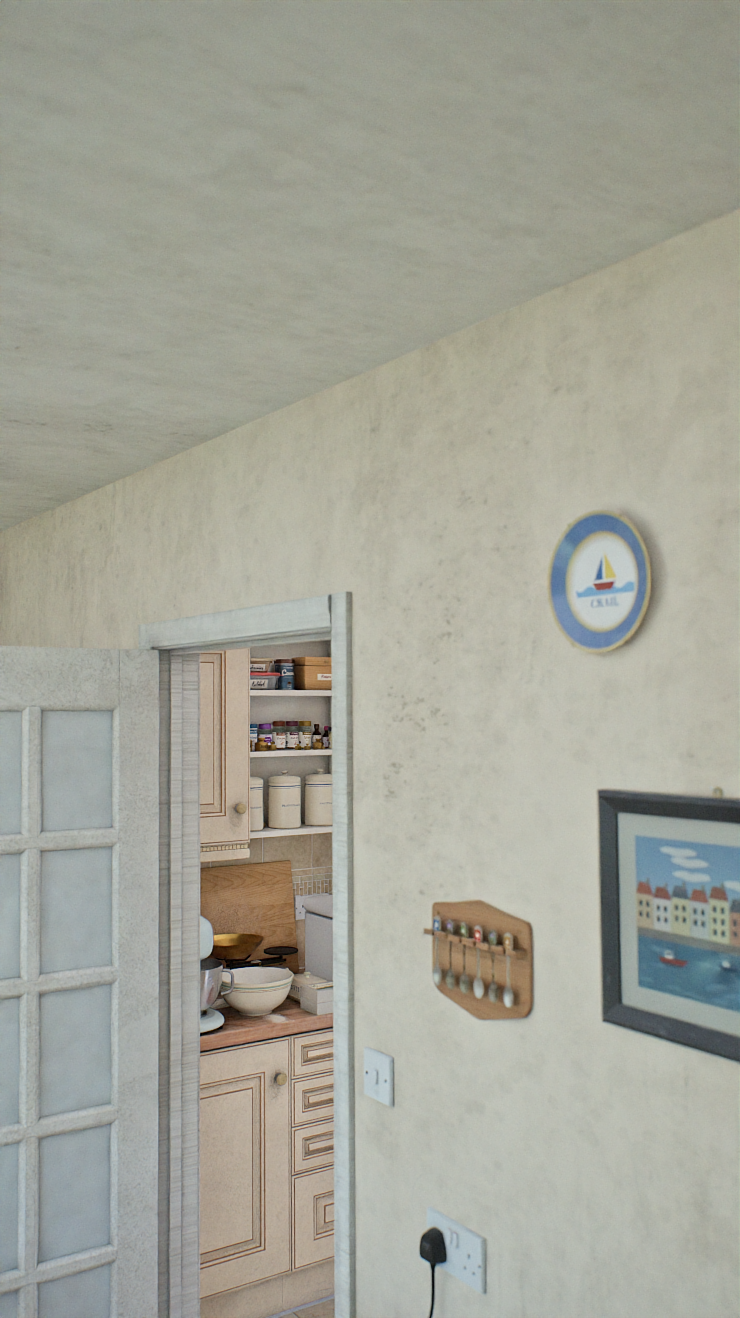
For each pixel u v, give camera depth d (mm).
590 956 1661
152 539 2982
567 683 1712
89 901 2807
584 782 1679
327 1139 3631
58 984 2740
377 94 1192
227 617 2586
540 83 1173
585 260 1638
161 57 1121
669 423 1560
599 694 1657
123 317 1863
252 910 4118
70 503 3495
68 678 2785
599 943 1647
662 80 1169
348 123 1250
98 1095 2799
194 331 1935
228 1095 3447
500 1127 1815
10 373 2168
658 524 1573
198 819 3011
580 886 1681
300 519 2364
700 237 1523
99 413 2465
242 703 3817
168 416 2494
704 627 1504
